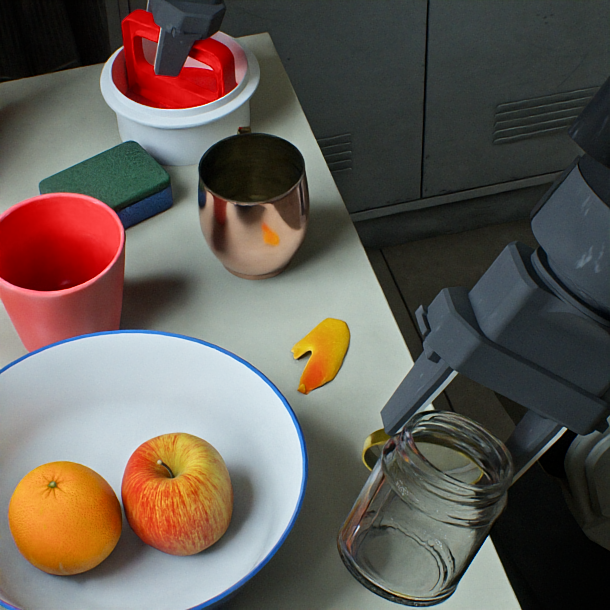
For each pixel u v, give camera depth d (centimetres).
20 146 140.4
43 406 113.5
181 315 125.7
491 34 231.6
